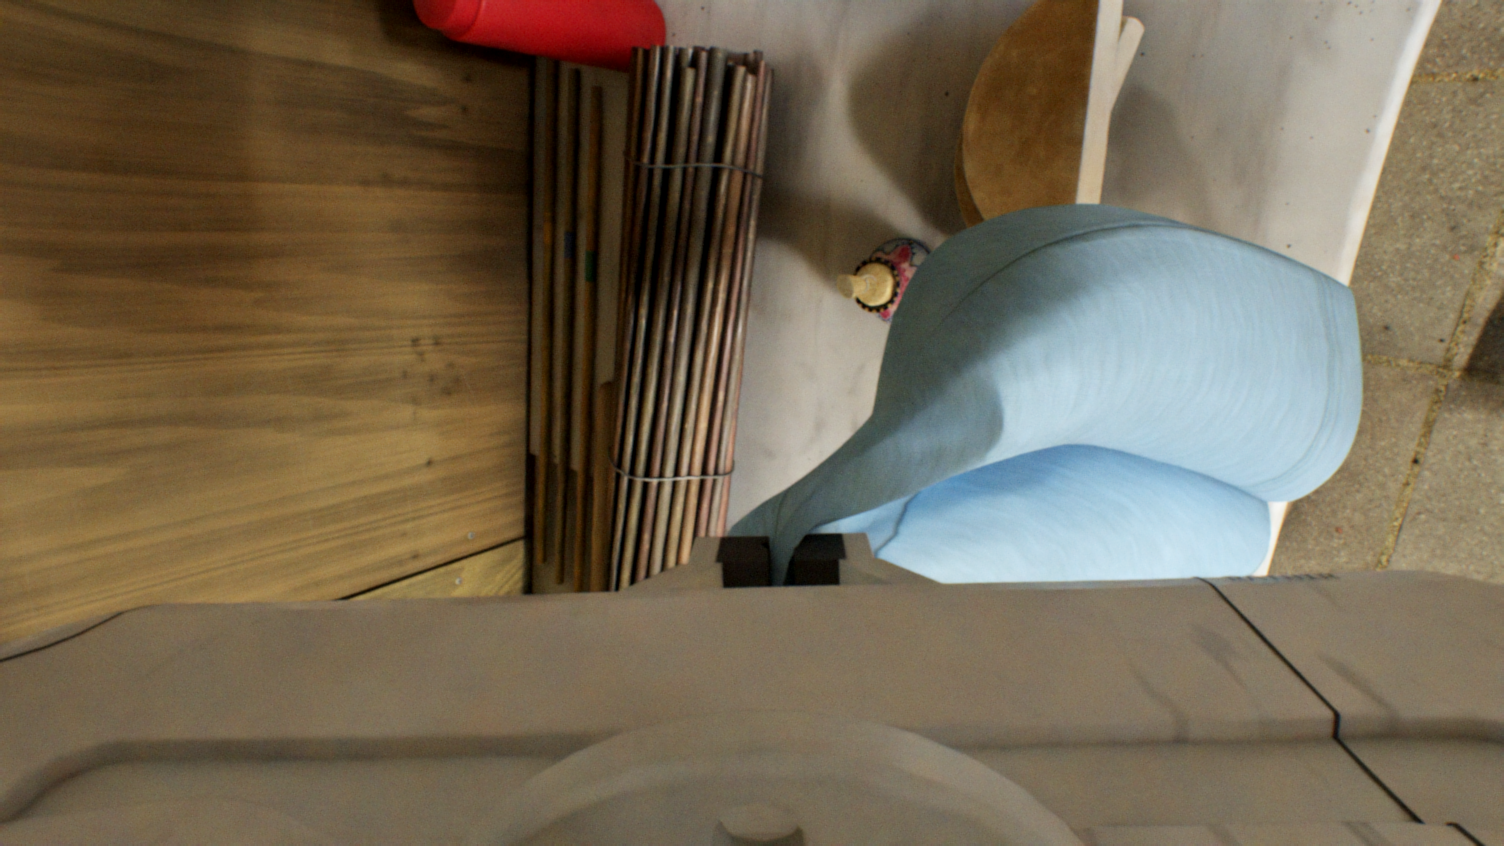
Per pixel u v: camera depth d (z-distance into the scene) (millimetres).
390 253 673
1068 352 205
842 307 601
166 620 120
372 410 694
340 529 697
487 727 92
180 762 92
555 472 824
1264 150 441
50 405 523
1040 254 239
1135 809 78
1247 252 266
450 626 115
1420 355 1183
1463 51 1110
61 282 512
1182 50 454
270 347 618
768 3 593
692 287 570
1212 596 114
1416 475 1210
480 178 719
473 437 778
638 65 548
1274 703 90
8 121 482
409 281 692
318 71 597
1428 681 92
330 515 687
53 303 512
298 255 618
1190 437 250
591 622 114
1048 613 111
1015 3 499
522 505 844
